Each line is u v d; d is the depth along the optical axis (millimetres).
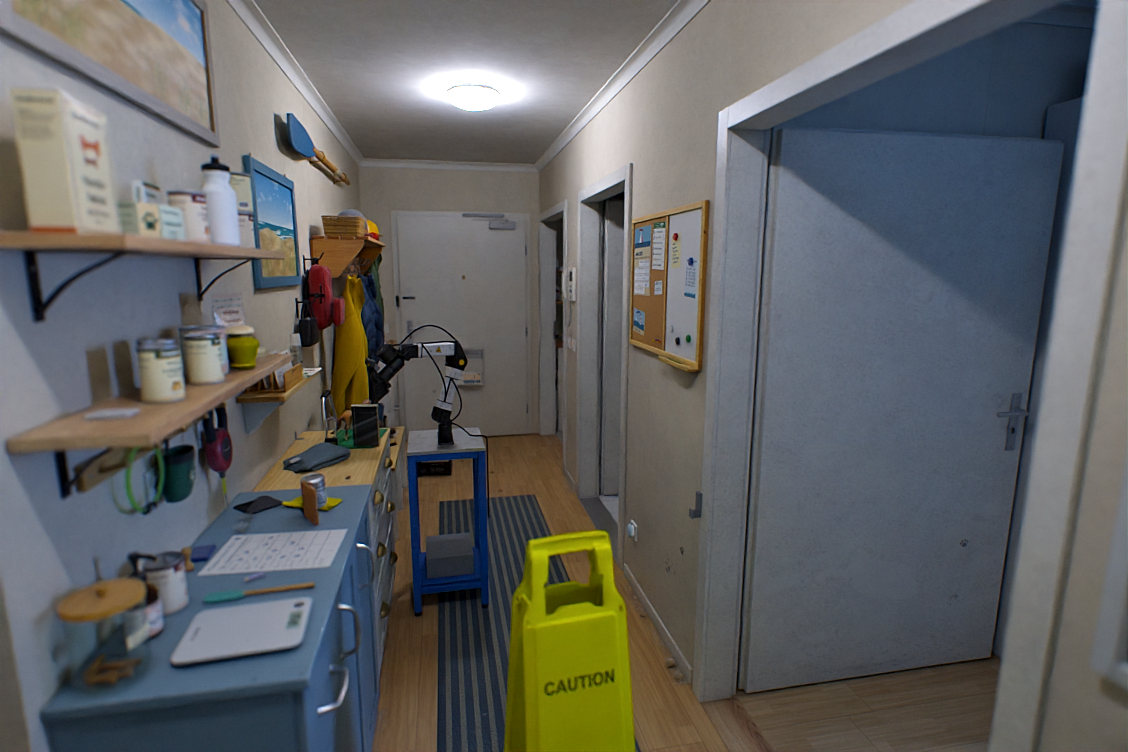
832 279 1963
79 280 1098
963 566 2285
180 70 1534
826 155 1883
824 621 2200
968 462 2203
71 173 884
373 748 1946
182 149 1560
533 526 3623
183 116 1521
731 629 2124
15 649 907
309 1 2047
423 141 4276
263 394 1938
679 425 2293
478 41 2403
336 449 2300
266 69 2361
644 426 2699
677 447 2320
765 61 1612
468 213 5177
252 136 2154
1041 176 2051
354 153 4614
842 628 2222
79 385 1087
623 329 2913
